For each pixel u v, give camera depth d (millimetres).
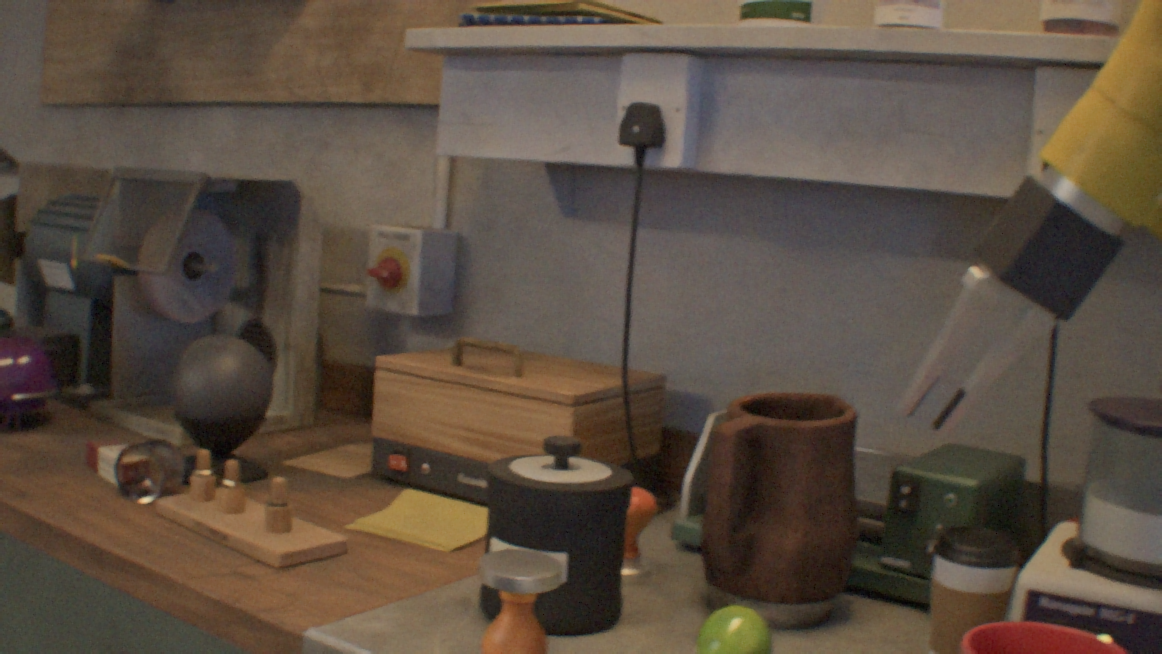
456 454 1282
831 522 958
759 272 1341
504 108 1316
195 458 1297
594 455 1244
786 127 1130
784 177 1135
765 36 1077
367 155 1666
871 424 1276
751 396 1033
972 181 1031
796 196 1310
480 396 1259
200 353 1283
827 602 974
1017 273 689
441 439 1291
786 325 1326
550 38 1211
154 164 1948
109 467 1235
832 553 957
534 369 1324
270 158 1780
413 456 1314
